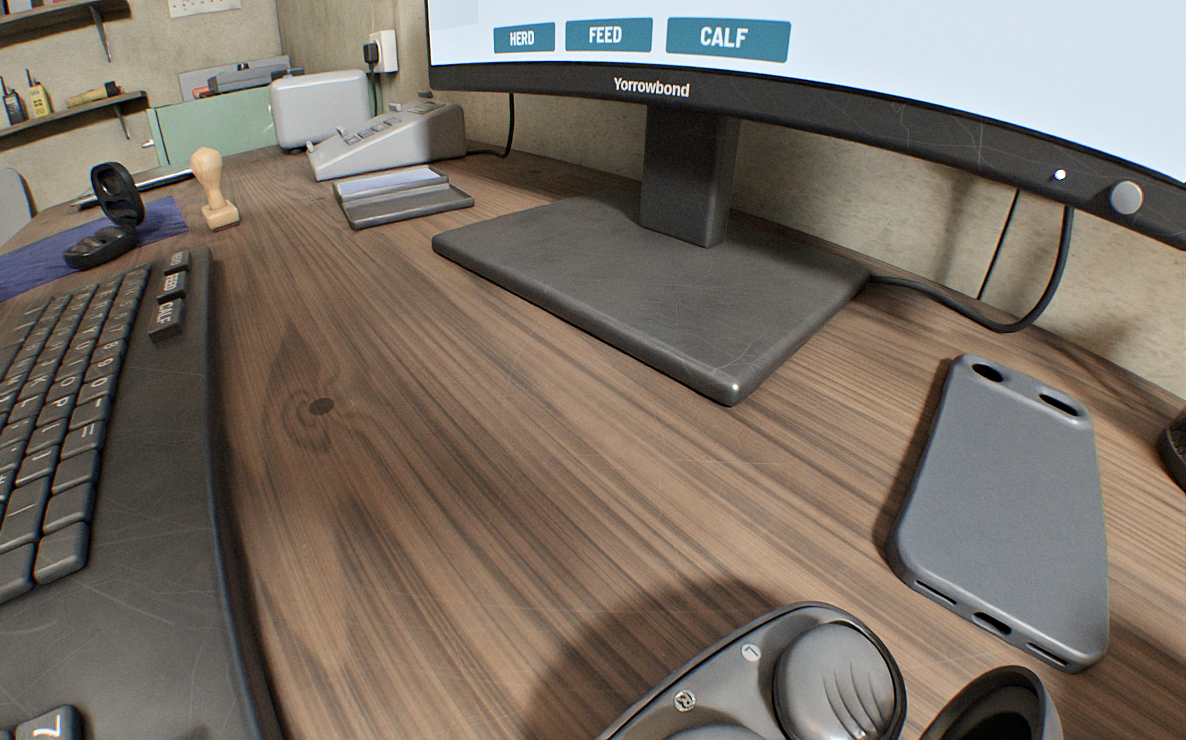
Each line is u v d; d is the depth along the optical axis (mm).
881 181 330
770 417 189
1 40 910
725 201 294
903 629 112
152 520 112
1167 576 111
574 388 202
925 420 188
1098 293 236
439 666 105
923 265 328
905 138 170
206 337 202
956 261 308
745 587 127
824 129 193
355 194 410
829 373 216
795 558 134
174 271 256
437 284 282
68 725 58
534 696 101
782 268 283
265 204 450
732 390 186
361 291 273
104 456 129
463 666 106
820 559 134
